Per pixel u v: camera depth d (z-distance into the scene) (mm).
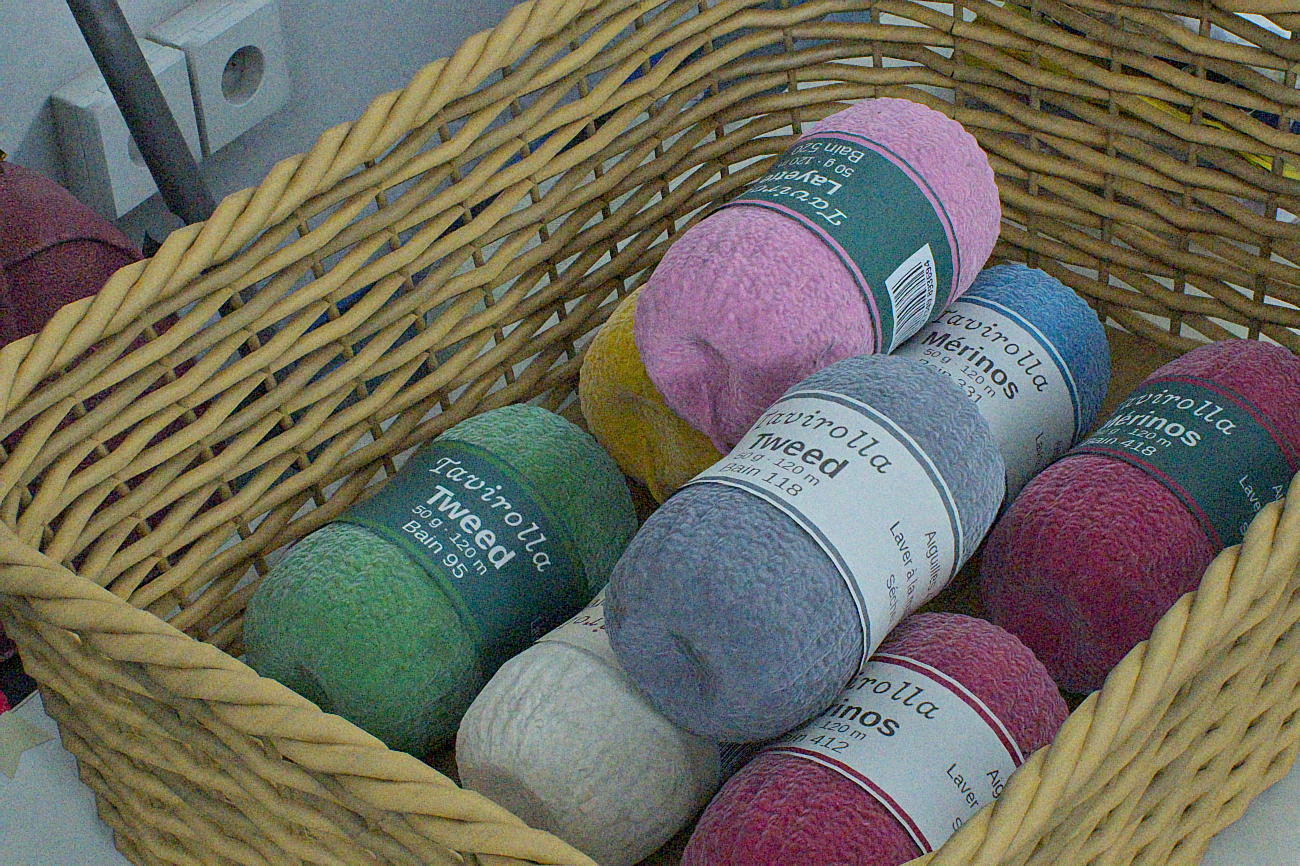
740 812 757
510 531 849
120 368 836
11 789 873
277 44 1935
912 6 1008
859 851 746
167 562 870
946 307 901
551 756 784
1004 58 994
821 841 746
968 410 800
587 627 812
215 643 889
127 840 829
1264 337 1010
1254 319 972
